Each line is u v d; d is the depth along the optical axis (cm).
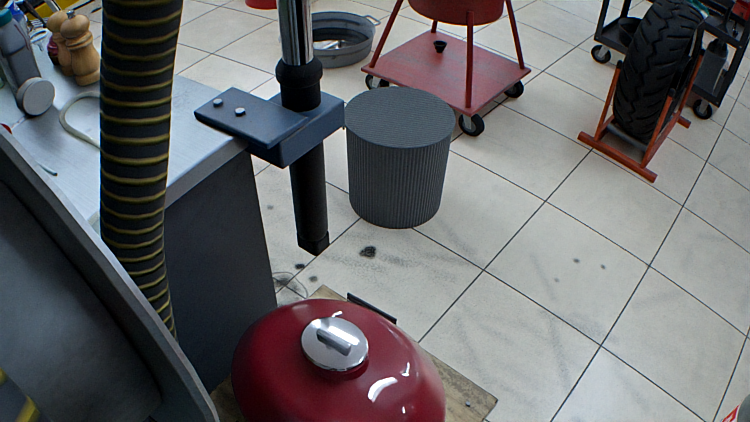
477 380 158.1
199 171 71.7
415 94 161.9
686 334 164.7
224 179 78.1
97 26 260.8
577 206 187.3
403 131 153.7
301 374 79.8
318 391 78.8
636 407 154.0
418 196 169.5
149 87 44.1
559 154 199.5
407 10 251.8
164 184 53.5
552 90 219.6
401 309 168.2
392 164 156.7
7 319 23.4
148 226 55.5
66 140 74.5
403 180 162.1
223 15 253.9
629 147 203.8
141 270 59.1
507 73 200.3
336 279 173.1
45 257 24.0
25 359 24.3
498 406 154.7
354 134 153.5
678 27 146.4
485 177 192.6
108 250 21.9
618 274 174.4
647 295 170.9
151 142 48.3
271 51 233.0
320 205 92.4
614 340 163.5
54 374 25.5
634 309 168.5
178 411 33.7
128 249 56.6
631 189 192.4
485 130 204.7
